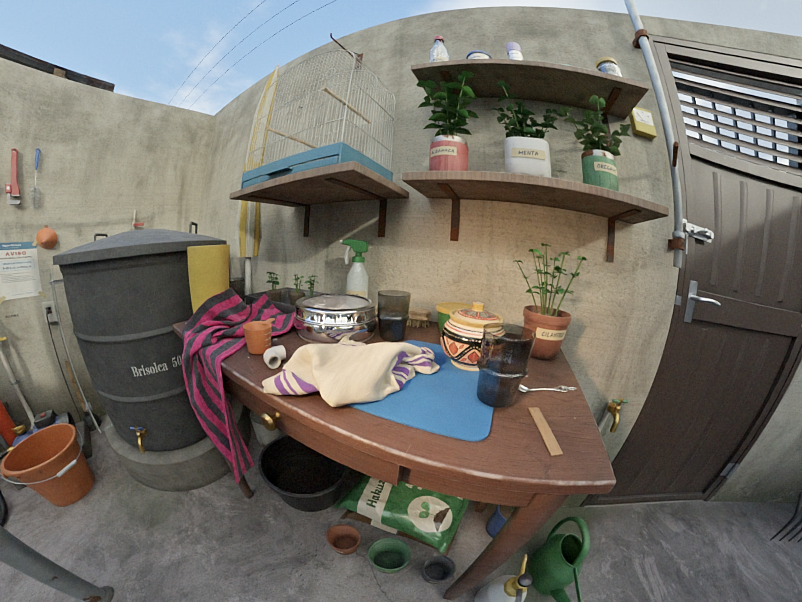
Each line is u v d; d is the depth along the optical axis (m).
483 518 0.703
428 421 0.300
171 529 0.365
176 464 0.569
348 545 0.578
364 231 0.844
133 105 0.591
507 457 0.228
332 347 0.412
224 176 1.194
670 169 0.331
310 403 0.325
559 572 0.282
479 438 0.262
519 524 0.228
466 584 0.296
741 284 0.252
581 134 0.401
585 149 0.433
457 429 0.282
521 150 0.452
